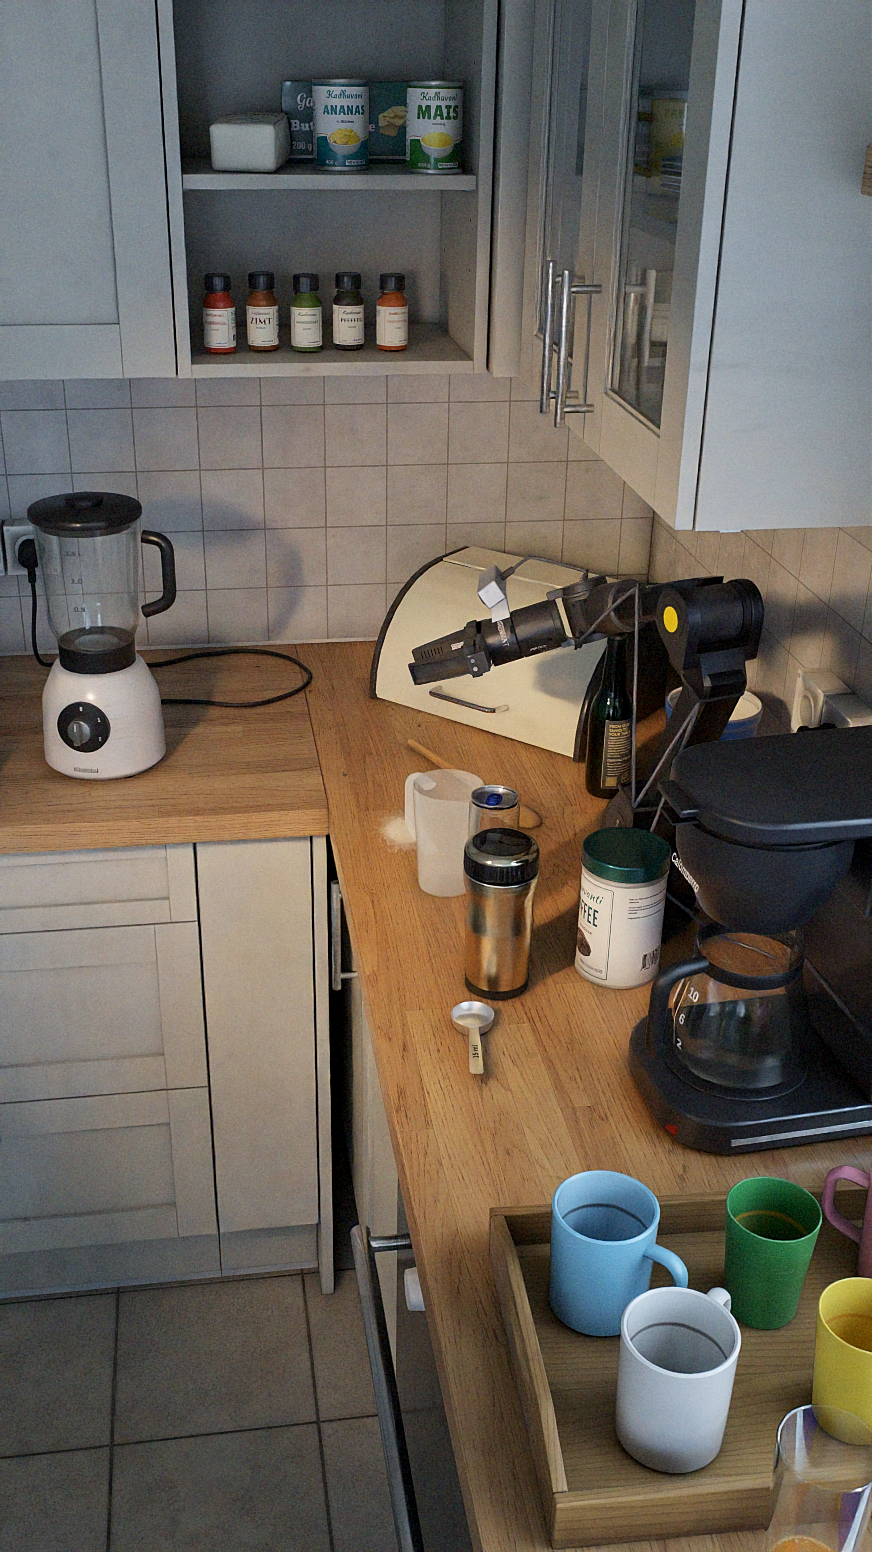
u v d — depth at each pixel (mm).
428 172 1970
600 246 1610
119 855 2032
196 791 2043
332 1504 2093
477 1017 1578
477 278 2011
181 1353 2328
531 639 1755
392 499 2460
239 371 2017
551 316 1689
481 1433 1110
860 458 1410
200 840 1995
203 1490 2109
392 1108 1445
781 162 1279
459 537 2507
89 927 2079
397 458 2432
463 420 2420
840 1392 1074
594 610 1701
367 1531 2055
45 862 2019
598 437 1660
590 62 1609
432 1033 1555
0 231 1903
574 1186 1203
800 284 1328
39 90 1839
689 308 1338
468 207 2035
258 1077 2230
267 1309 2411
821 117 1268
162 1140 2264
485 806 1674
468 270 2060
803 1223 1197
